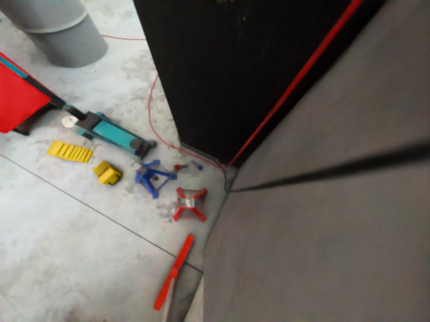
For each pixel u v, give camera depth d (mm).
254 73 359
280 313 127
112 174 851
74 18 1094
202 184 948
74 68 1307
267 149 458
